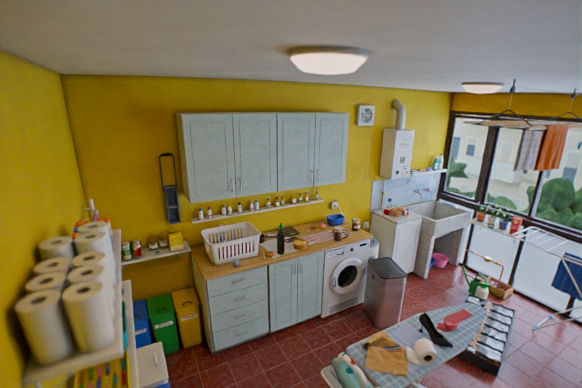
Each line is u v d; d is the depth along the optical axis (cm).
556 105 318.1
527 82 209.4
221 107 273.8
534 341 303.0
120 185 251.3
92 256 112.0
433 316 209.0
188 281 307.5
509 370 269.0
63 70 185.2
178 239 270.7
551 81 192.1
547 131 186.4
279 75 228.4
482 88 228.2
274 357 283.1
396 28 73.9
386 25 71.4
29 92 133.9
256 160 271.8
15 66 119.4
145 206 266.2
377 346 180.9
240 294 271.8
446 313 212.0
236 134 255.9
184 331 283.0
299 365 274.8
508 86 259.3
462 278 416.7
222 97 271.6
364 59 111.5
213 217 293.9
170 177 269.7
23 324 82.3
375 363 169.5
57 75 201.8
